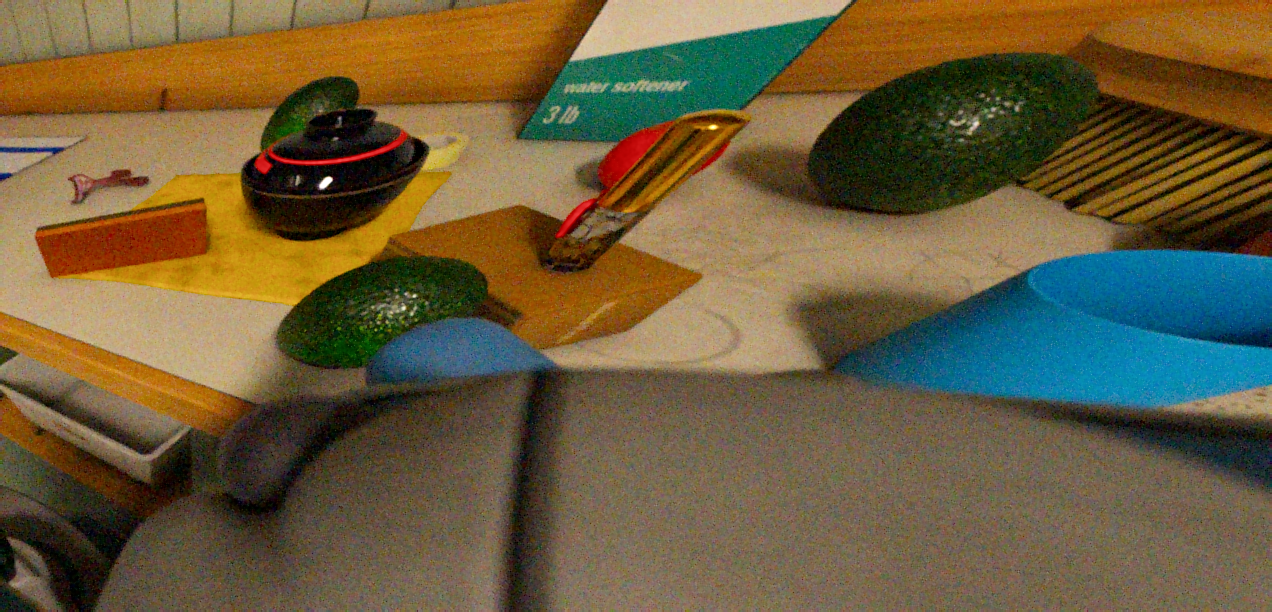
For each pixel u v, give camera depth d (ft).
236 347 0.961
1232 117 0.638
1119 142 0.726
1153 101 0.695
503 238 0.806
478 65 1.466
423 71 1.559
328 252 1.120
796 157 0.994
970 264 0.725
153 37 2.050
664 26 1.002
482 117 1.456
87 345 1.076
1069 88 0.652
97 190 1.733
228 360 0.939
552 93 1.193
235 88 1.973
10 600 0.241
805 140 1.028
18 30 2.441
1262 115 0.621
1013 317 0.496
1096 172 0.745
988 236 0.754
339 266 1.071
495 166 1.236
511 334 0.237
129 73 2.210
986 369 0.520
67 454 3.974
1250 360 0.413
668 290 0.672
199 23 1.892
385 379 0.266
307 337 0.762
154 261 1.261
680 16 0.980
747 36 0.947
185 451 3.313
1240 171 0.637
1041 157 0.698
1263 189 0.629
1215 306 0.487
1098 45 0.754
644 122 1.130
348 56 1.648
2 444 4.680
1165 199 0.683
